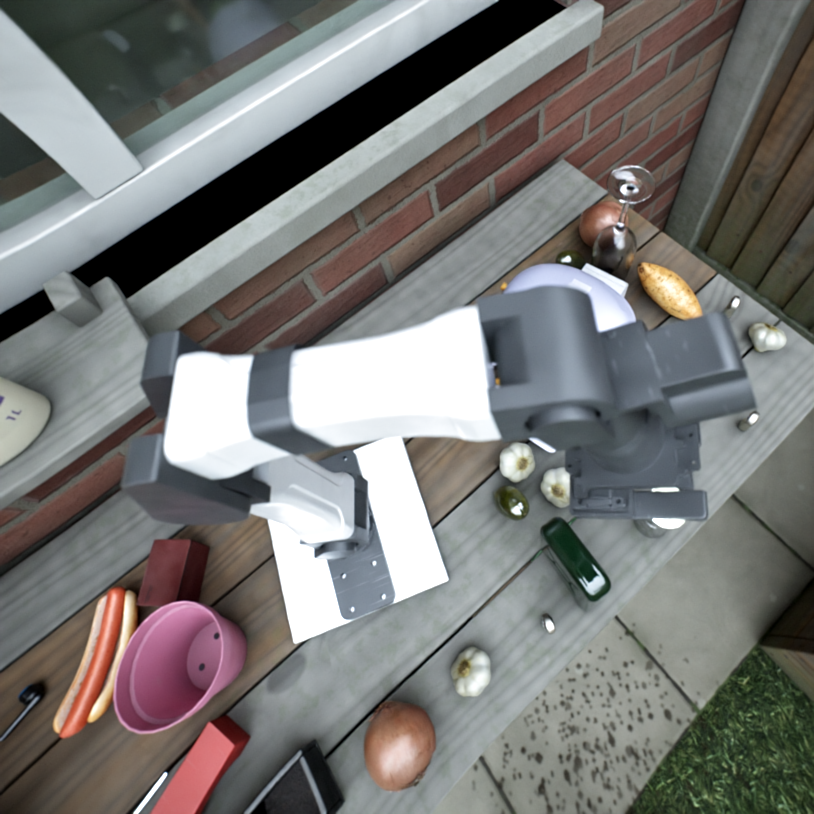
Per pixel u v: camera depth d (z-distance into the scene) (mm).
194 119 647
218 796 629
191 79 776
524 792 1270
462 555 713
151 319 609
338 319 903
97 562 753
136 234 654
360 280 871
